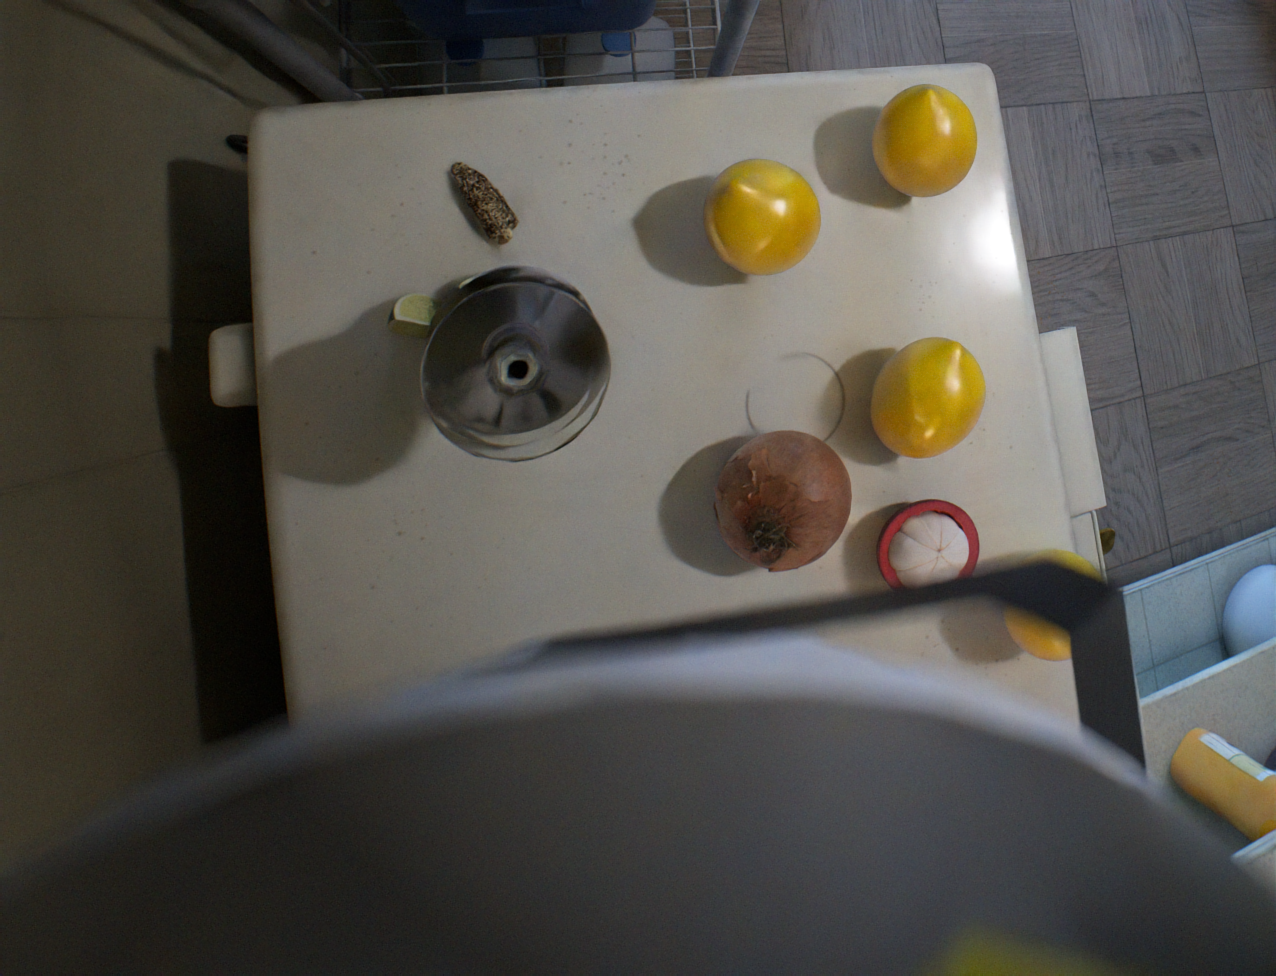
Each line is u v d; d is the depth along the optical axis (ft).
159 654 1.305
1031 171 5.383
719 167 1.655
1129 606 4.667
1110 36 5.860
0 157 1.083
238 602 1.610
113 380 1.302
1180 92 6.005
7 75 1.111
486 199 1.429
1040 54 5.597
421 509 1.320
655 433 1.502
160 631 1.321
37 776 0.974
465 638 1.302
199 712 1.391
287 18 2.276
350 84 2.646
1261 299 5.912
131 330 1.375
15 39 1.133
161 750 1.256
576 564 1.399
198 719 1.383
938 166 1.612
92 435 1.225
